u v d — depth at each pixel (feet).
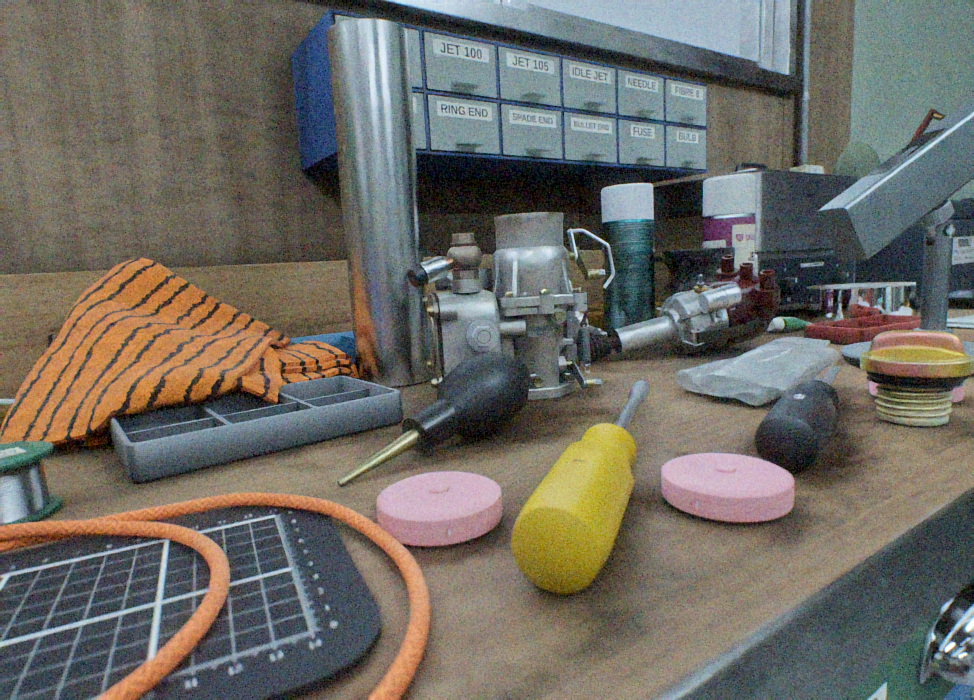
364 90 1.563
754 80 3.818
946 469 0.854
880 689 0.856
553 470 0.668
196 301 1.768
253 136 2.223
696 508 0.727
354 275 1.669
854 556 0.629
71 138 1.915
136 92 2.003
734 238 2.435
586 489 0.607
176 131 2.080
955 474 0.834
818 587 0.577
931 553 0.700
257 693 0.456
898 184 1.460
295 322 2.313
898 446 0.963
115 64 1.962
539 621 0.545
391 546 0.669
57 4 1.863
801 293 2.859
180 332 1.516
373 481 0.936
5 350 1.822
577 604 0.569
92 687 0.473
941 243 1.547
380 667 0.494
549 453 1.026
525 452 1.039
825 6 4.319
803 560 0.626
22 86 1.834
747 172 2.606
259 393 1.339
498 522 0.740
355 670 0.492
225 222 2.197
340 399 1.358
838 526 0.698
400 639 0.530
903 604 0.667
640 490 0.840
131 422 1.238
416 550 0.697
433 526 0.685
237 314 1.854
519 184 2.933
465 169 2.499
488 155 2.271
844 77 4.562
